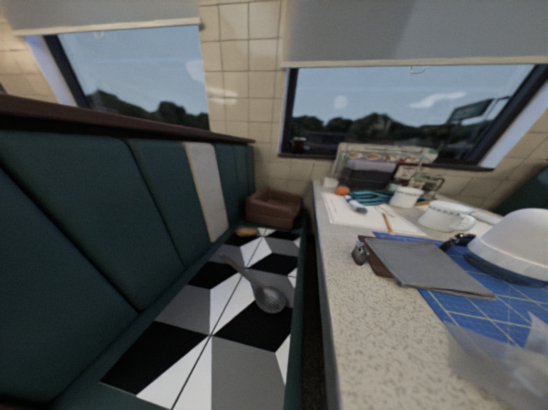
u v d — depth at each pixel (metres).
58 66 1.101
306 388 0.523
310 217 1.244
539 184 0.767
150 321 0.371
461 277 0.248
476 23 0.602
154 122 0.335
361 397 0.128
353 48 0.700
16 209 0.192
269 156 1.053
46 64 1.057
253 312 0.405
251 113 0.936
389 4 0.619
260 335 0.357
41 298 0.220
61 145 0.221
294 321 0.391
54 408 0.247
